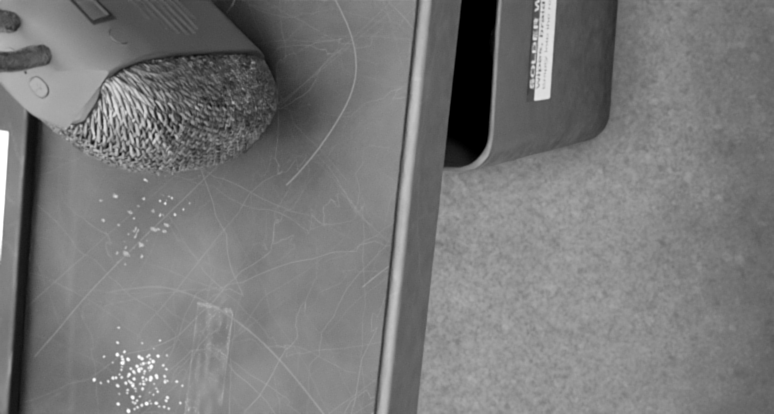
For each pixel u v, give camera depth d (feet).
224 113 1.540
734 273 4.048
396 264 1.695
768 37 3.951
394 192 1.680
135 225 1.813
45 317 1.876
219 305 1.780
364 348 1.714
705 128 4.038
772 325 4.024
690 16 4.022
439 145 1.738
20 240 1.852
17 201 1.843
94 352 1.854
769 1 3.940
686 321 4.111
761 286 4.025
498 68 3.246
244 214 1.755
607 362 4.208
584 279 4.209
